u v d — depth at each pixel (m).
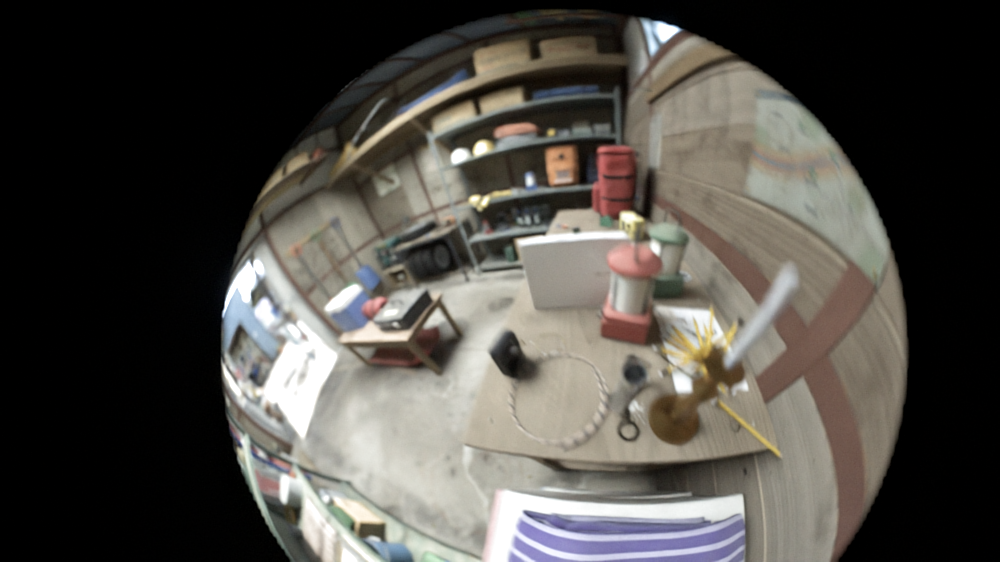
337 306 1.002
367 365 1.506
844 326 0.111
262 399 0.915
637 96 0.638
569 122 1.259
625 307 0.345
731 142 0.229
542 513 0.301
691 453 0.250
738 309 0.366
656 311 0.443
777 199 0.182
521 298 0.539
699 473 0.477
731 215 0.331
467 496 0.857
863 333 0.079
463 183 1.785
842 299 0.110
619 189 0.810
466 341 1.610
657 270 0.276
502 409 0.333
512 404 0.333
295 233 0.836
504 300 1.928
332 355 1.831
